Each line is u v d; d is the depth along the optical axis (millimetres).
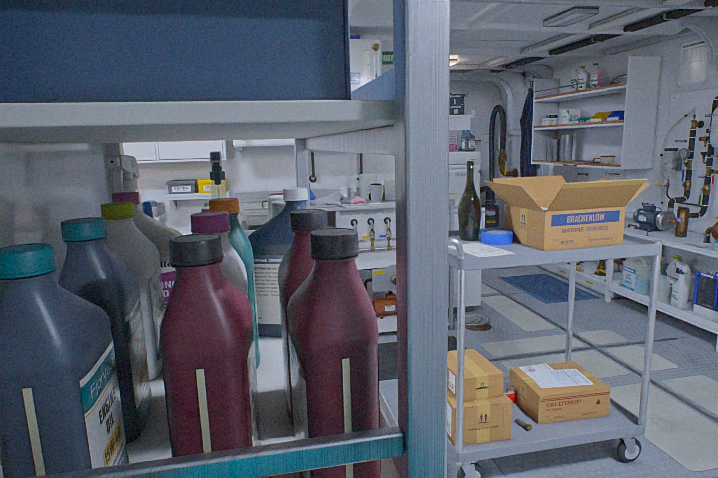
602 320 3411
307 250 501
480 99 6043
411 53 305
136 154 2959
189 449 383
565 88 4833
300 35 345
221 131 481
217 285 375
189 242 359
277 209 899
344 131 612
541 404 1908
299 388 408
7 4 305
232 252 518
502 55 4080
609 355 2859
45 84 317
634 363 2750
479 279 3618
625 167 3781
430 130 316
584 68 4315
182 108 312
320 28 347
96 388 392
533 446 1780
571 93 4314
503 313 3595
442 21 305
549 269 4678
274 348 756
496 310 3662
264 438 524
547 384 1983
